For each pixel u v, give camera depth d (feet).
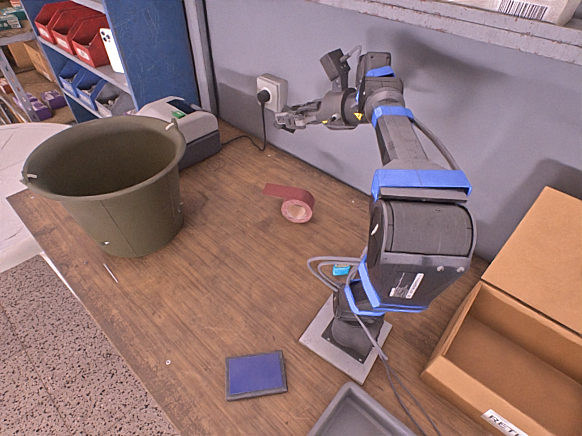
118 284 2.358
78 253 2.547
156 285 2.364
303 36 2.750
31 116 5.449
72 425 4.132
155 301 2.270
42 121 5.943
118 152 2.690
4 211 3.578
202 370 1.949
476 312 2.202
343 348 2.026
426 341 2.127
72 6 4.897
